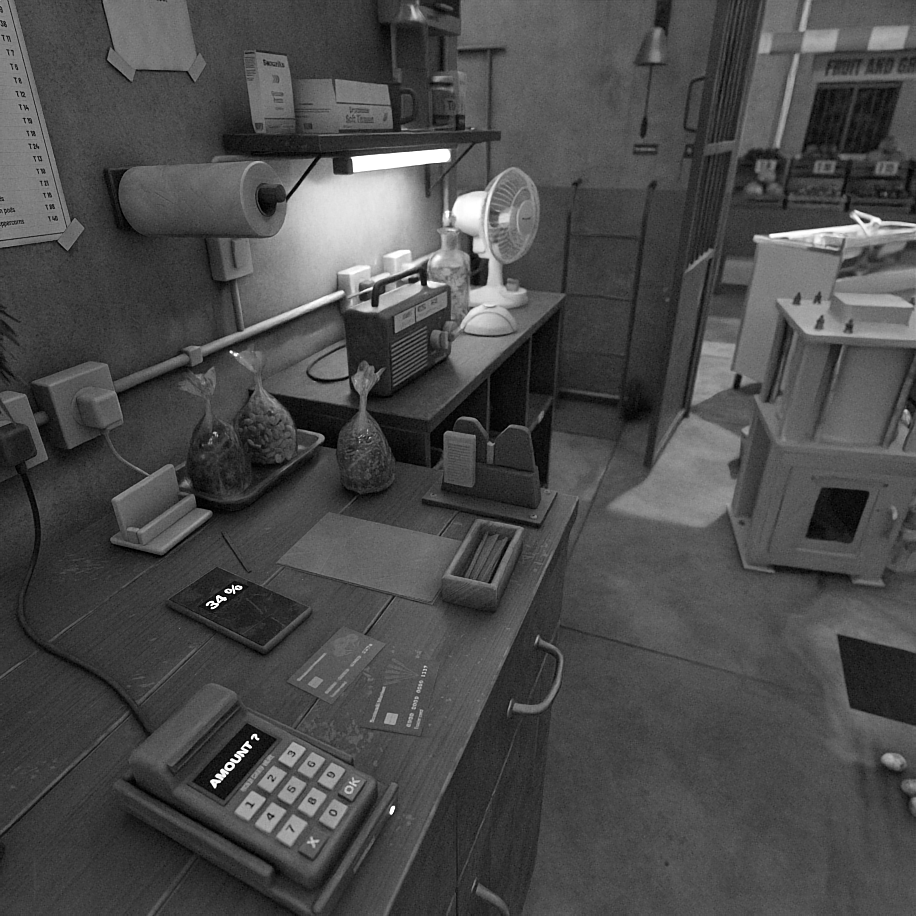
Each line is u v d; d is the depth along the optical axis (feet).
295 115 3.269
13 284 2.334
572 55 9.471
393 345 3.343
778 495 6.857
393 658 2.047
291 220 3.734
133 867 1.480
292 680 1.968
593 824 4.678
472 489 2.872
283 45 3.417
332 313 4.307
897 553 6.991
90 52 2.449
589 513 8.409
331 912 1.394
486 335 4.506
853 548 6.984
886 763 5.022
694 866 4.417
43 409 2.487
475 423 2.757
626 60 9.245
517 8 9.477
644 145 9.619
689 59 8.961
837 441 6.576
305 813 1.451
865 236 10.009
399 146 3.641
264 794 1.490
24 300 2.381
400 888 1.443
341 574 2.425
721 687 5.814
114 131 2.598
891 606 6.794
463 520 2.767
